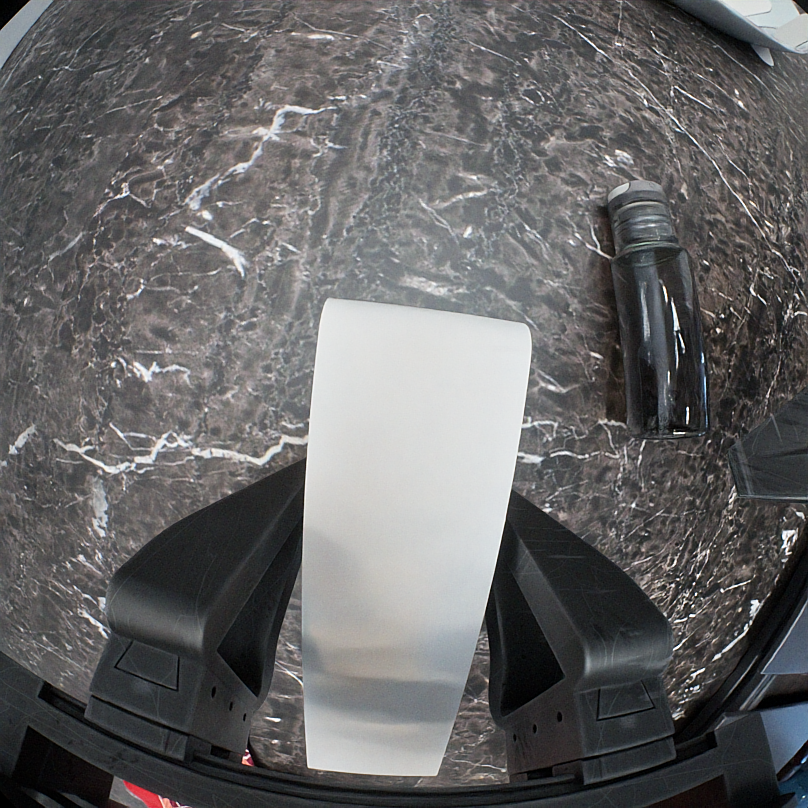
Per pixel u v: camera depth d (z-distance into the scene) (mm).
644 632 52
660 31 130
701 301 151
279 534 80
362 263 142
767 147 142
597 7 127
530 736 60
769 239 149
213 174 133
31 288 131
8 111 110
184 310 140
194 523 69
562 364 151
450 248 143
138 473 146
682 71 134
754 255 150
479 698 170
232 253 138
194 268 138
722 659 184
